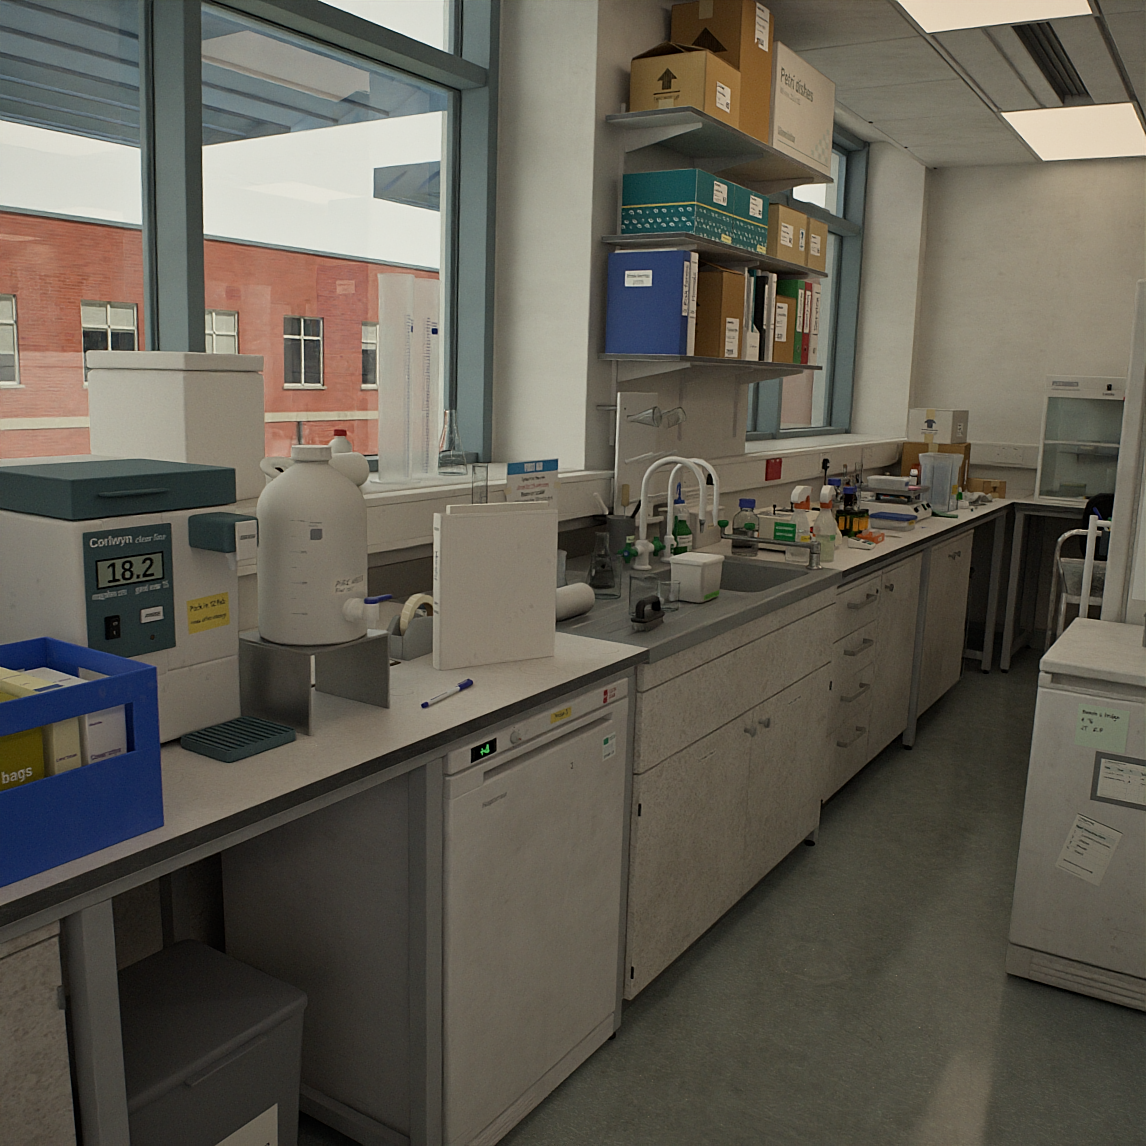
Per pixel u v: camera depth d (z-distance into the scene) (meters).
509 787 1.886
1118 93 4.381
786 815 3.104
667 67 3.148
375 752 1.568
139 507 1.462
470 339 3.415
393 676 1.963
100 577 1.417
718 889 2.735
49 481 1.396
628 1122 2.108
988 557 6.248
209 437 2.180
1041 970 2.601
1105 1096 2.207
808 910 2.999
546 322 3.347
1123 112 4.682
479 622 2.039
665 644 2.287
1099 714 2.449
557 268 3.300
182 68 2.360
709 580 2.716
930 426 5.763
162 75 2.398
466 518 1.989
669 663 2.341
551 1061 2.128
